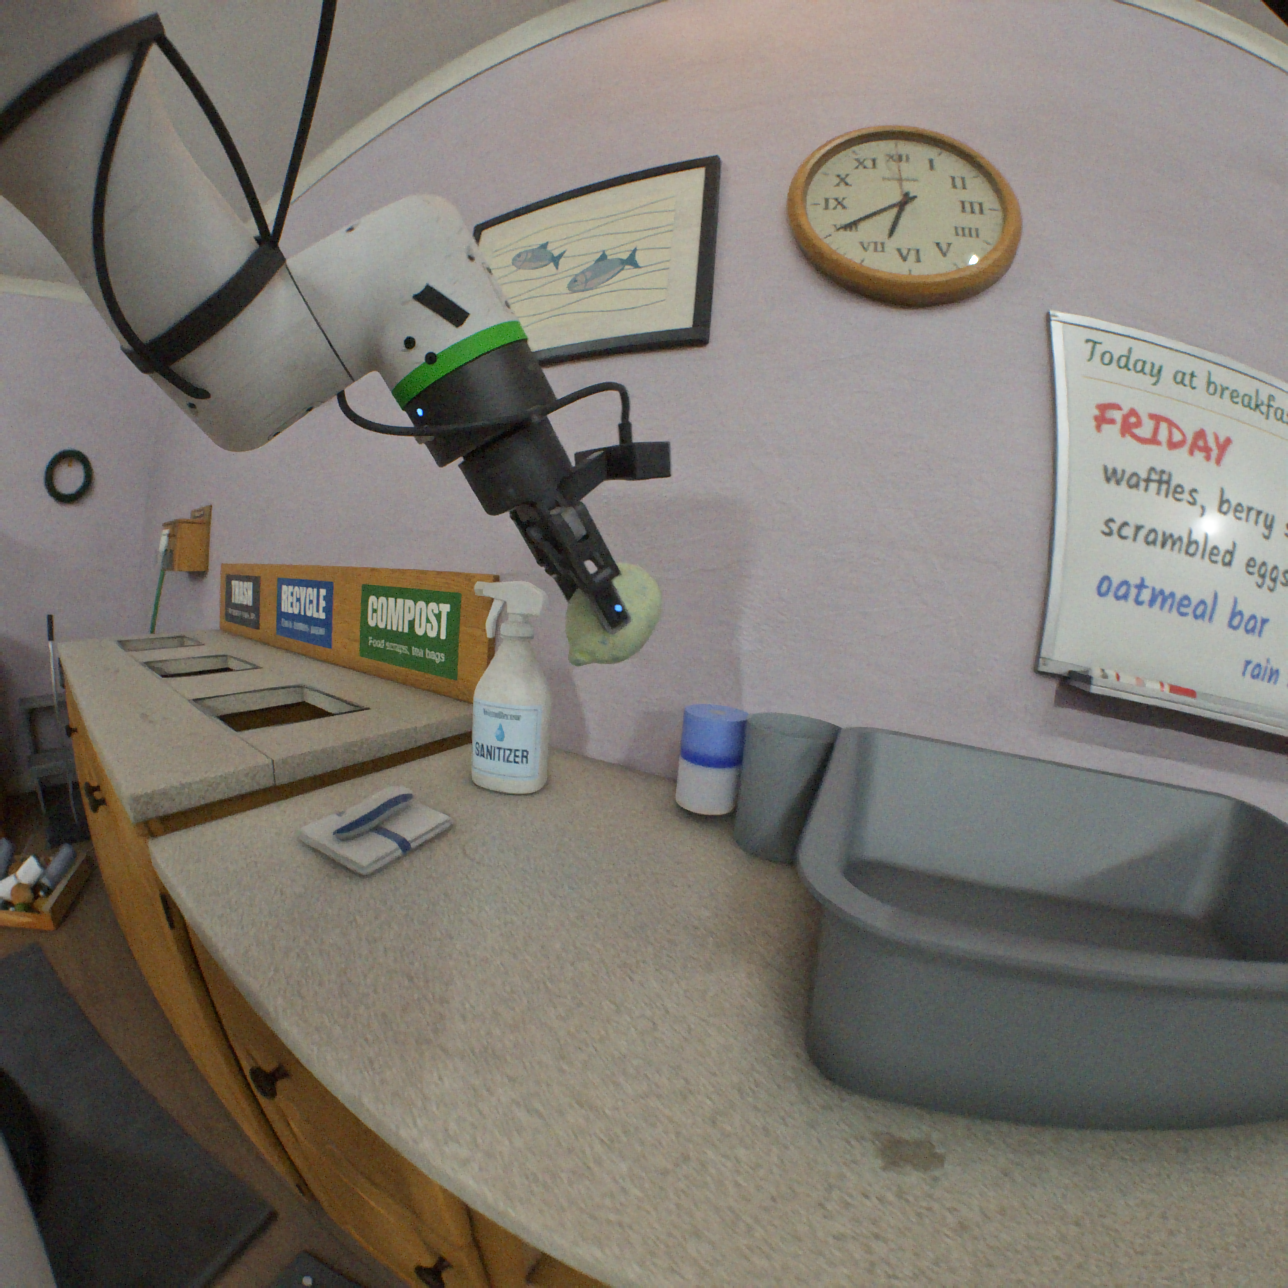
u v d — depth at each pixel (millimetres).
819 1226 140
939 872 466
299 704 915
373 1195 280
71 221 85
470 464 327
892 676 568
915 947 182
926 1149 173
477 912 370
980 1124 180
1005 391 456
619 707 742
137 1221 75
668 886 440
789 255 542
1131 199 287
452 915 360
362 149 940
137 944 764
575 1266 135
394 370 277
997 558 494
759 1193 162
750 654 646
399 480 909
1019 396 449
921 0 294
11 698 1399
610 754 758
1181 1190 79
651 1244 136
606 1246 134
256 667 924
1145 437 371
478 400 289
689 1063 247
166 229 127
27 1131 69
